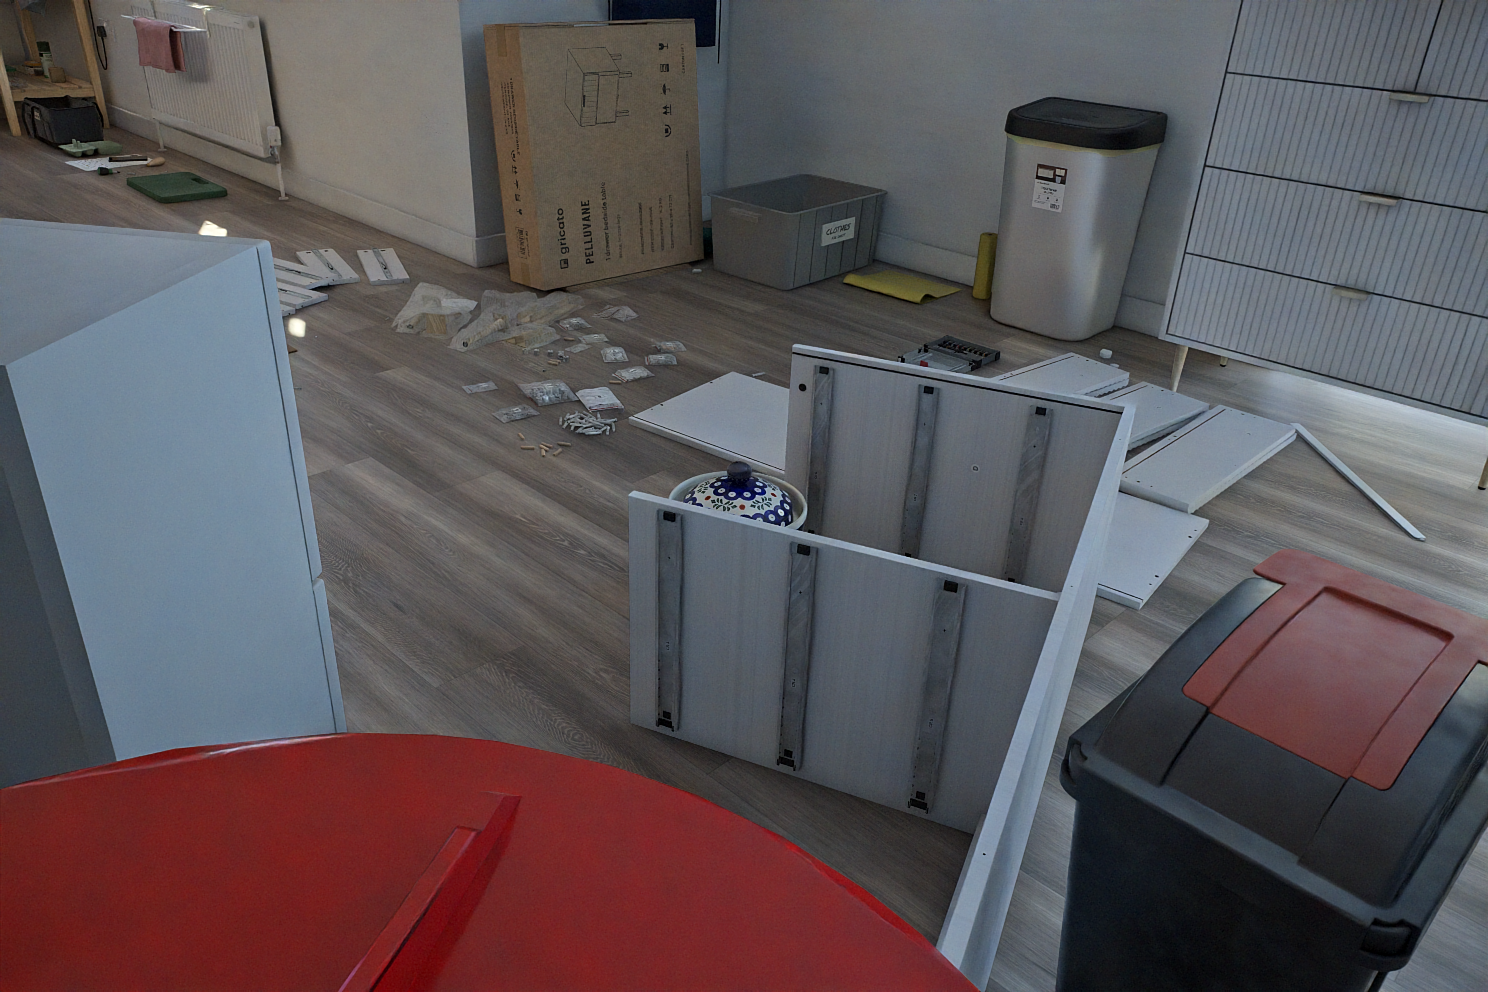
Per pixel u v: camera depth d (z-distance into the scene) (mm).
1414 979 1288
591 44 3264
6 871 284
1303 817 855
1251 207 2552
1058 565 1907
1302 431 2672
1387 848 818
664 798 315
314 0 3861
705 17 3905
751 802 1499
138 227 3912
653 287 3526
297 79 4117
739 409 2644
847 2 3683
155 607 963
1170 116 3067
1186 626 1918
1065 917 1034
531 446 2440
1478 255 2281
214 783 314
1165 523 2214
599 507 2219
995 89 3406
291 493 1169
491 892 283
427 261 3685
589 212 3419
